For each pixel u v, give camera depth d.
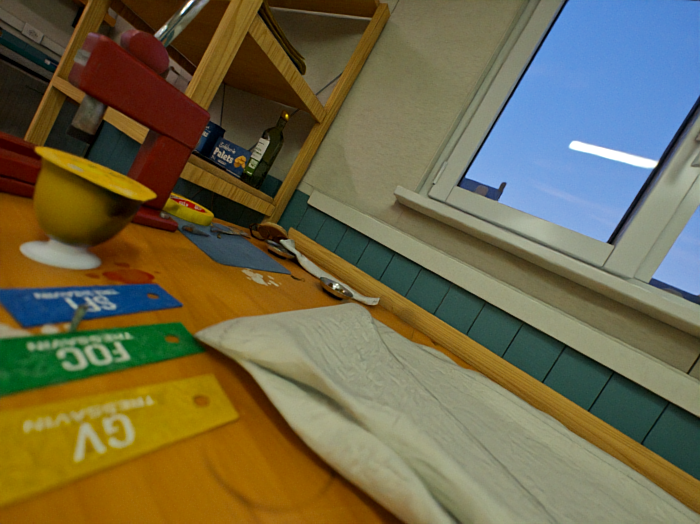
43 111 0.962
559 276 0.655
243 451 0.144
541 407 0.599
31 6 1.671
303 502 0.136
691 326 0.505
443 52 0.877
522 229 0.719
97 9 0.948
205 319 0.241
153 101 0.342
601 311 0.613
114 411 0.127
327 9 1.066
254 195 0.906
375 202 0.886
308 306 0.428
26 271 0.182
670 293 0.603
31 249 0.200
